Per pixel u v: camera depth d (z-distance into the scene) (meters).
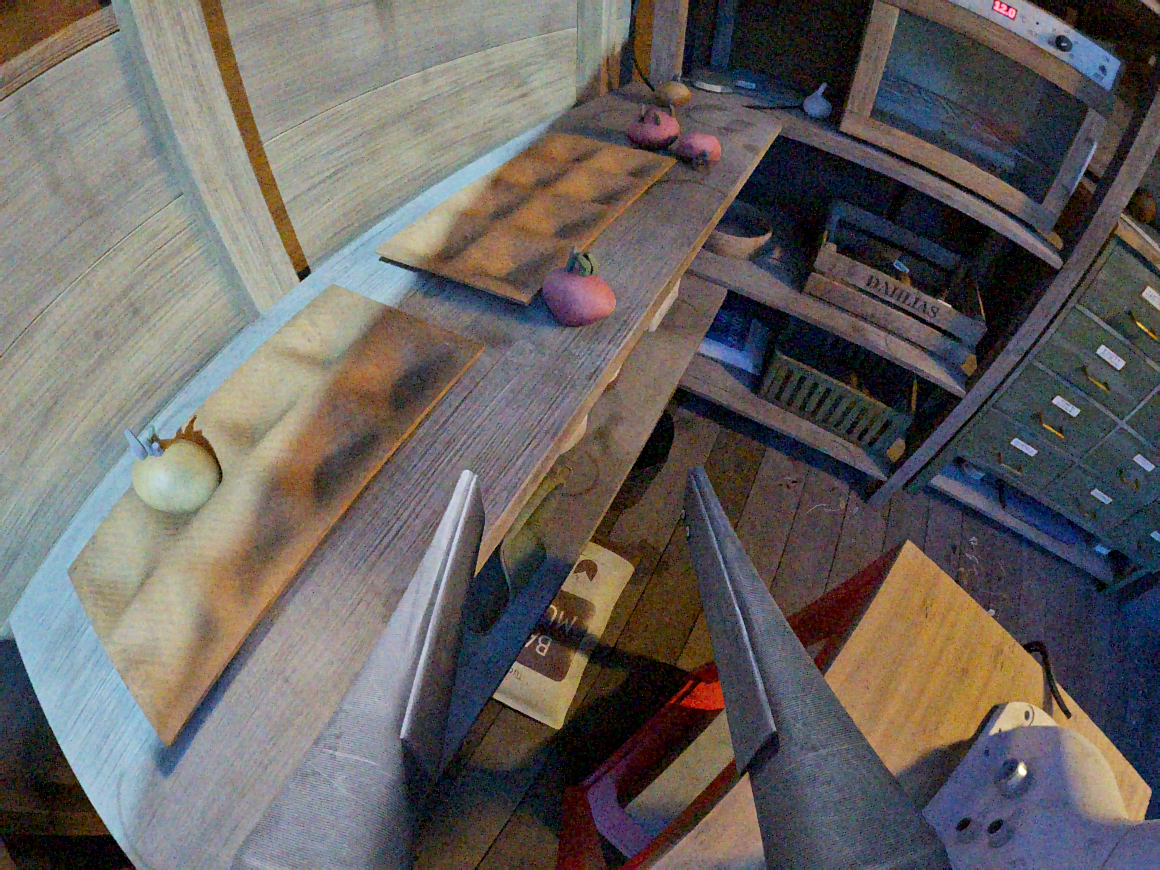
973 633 0.263
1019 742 0.189
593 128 0.535
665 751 0.735
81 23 0.112
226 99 0.213
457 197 0.382
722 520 0.097
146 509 0.204
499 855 0.712
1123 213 0.486
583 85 0.630
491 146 0.548
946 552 1.088
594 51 0.576
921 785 0.204
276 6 0.225
